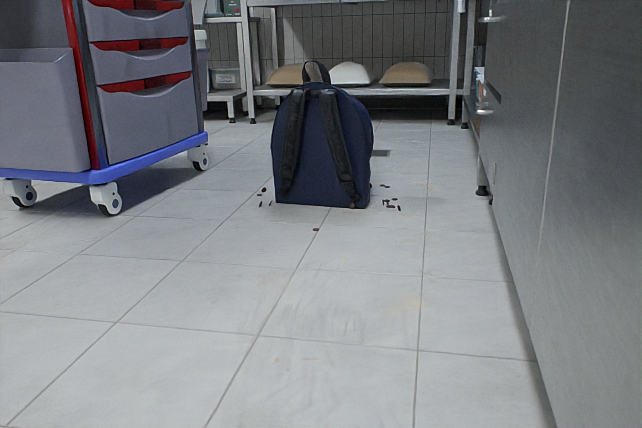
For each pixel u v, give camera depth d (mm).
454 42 2846
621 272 402
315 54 3645
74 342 1006
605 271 438
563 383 553
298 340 989
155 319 1077
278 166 1717
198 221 1620
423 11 3413
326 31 3579
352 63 3254
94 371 918
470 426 766
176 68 1890
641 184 371
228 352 959
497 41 1298
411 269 1259
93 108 1536
